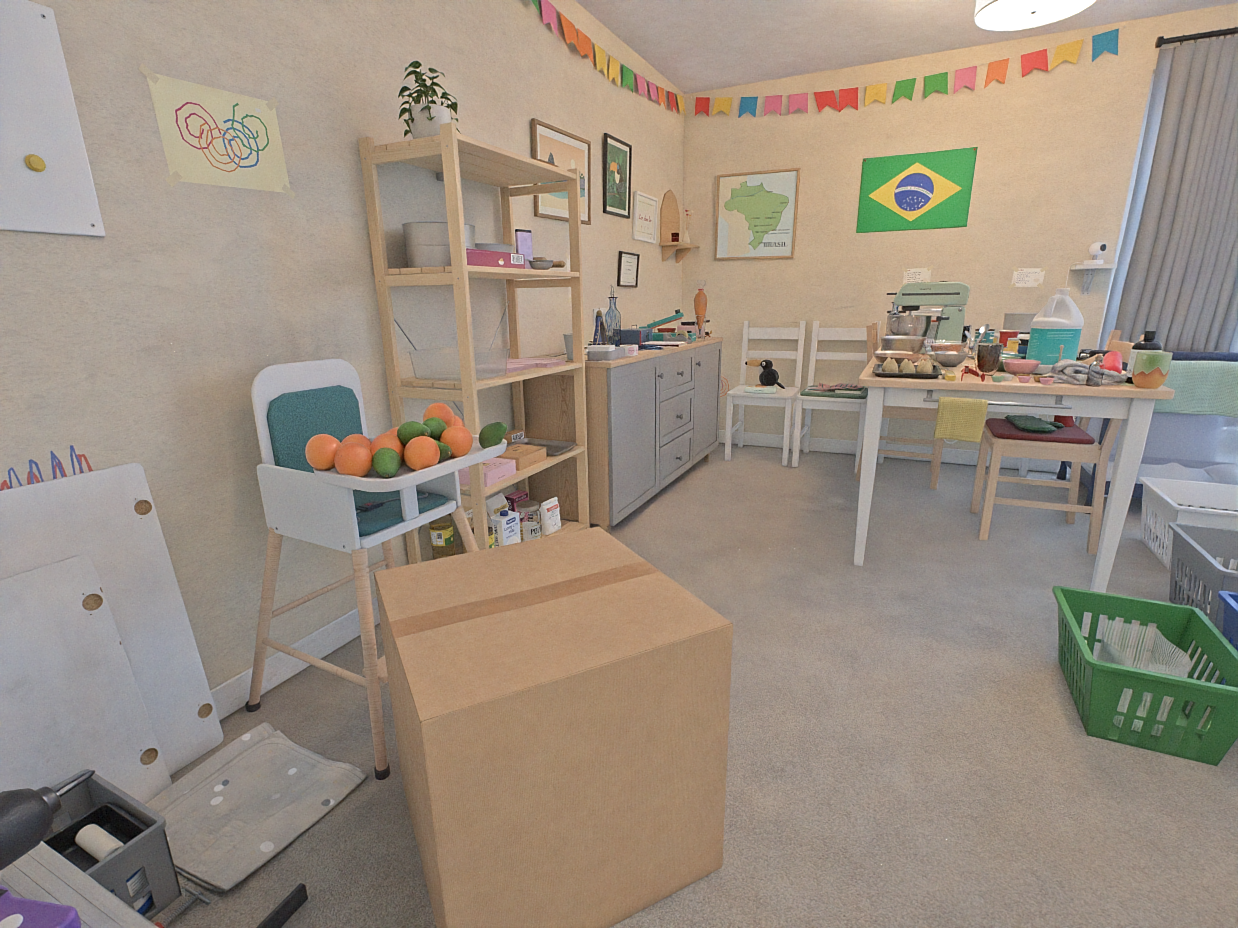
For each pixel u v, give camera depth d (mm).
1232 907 1052
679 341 3241
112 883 998
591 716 901
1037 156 3262
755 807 1273
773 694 1633
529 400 2597
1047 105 3191
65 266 1186
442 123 1746
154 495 1373
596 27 2878
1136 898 1070
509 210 2341
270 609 1543
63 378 1202
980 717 1532
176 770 1391
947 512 2969
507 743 842
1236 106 2844
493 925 910
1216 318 3060
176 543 1426
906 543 2608
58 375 1194
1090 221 3235
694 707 998
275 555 1507
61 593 1186
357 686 1695
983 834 1201
